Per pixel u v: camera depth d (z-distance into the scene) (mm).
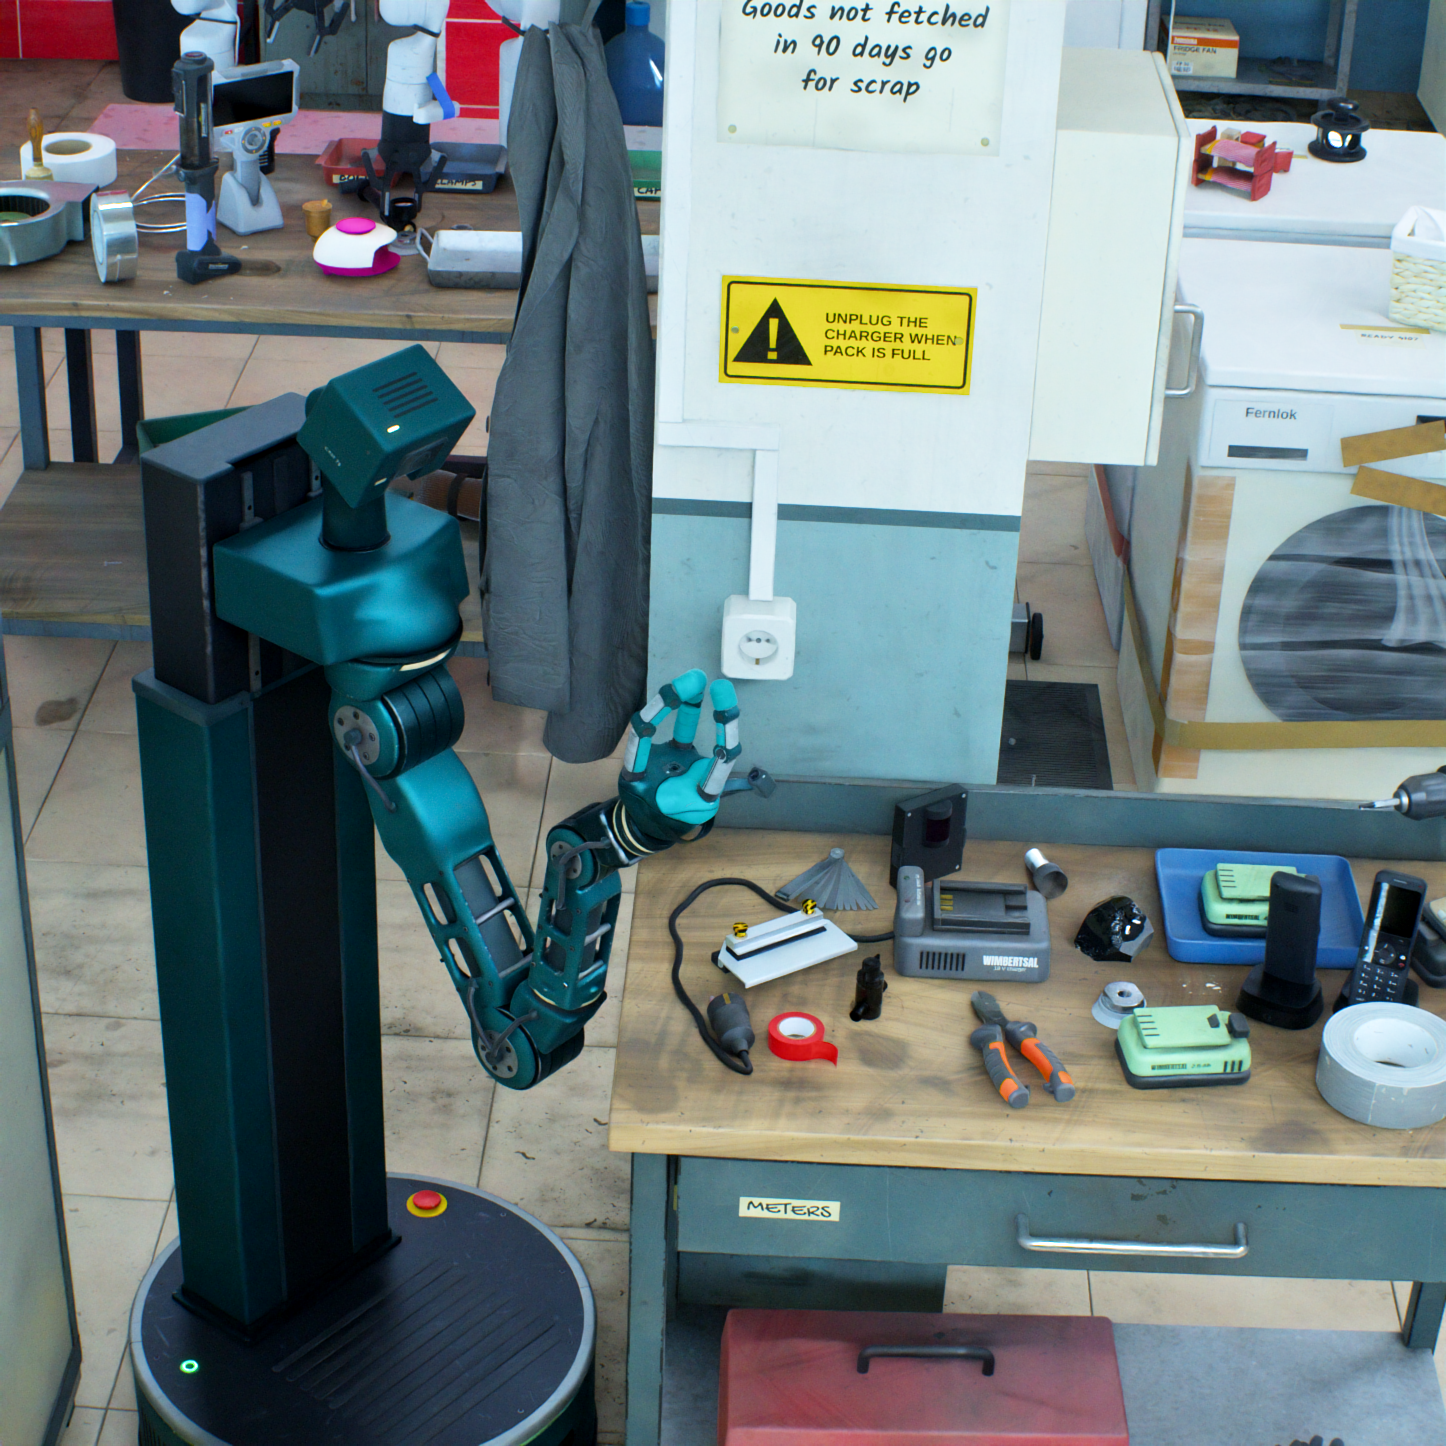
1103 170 2712
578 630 3045
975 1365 2996
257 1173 3129
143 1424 3202
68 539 4815
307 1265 3259
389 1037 4145
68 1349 3356
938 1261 2646
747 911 2871
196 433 2802
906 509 2849
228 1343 3207
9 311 4266
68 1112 3959
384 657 2724
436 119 4398
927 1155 2572
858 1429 2907
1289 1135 2583
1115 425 2839
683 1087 2618
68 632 4616
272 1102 3106
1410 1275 2638
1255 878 2862
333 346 6339
